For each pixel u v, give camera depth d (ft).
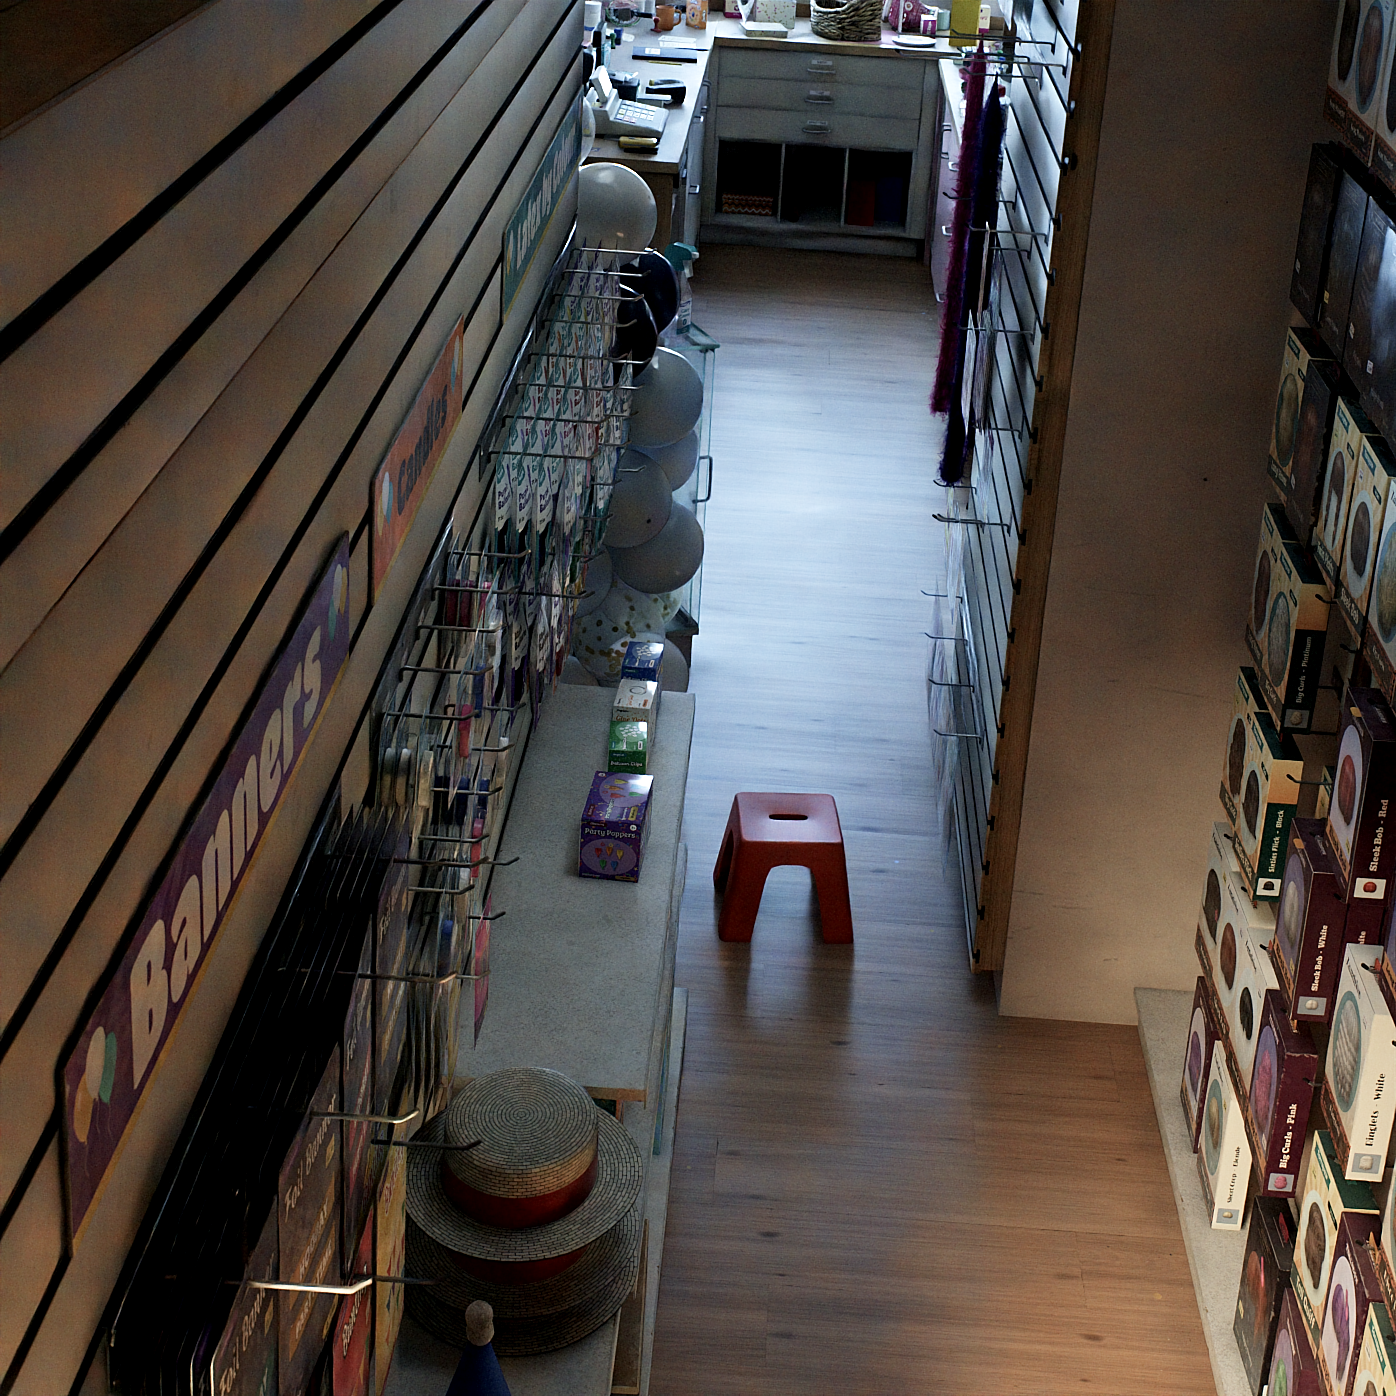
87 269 4.138
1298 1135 11.376
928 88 31.866
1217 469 13.750
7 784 3.830
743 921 15.713
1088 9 12.798
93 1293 4.584
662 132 25.314
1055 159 13.360
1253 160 13.099
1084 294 13.405
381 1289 6.916
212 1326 4.896
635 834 11.098
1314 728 13.326
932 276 30.422
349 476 6.728
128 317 4.345
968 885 15.539
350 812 6.881
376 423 7.121
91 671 4.265
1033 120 14.769
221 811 5.302
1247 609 14.056
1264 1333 11.401
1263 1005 11.763
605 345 12.639
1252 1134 11.811
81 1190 4.369
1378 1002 9.876
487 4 8.990
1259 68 12.918
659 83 27.571
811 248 32.948
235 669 5.436
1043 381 13.558
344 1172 5.999
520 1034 9.958
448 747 8.665
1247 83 12.949
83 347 4.078
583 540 12.891
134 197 4.331
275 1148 5.442
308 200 5.986
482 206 9.226
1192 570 13.980
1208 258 13.305
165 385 4.640
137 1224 4.891
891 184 33.065
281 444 5.807
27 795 3.940
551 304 12.144
